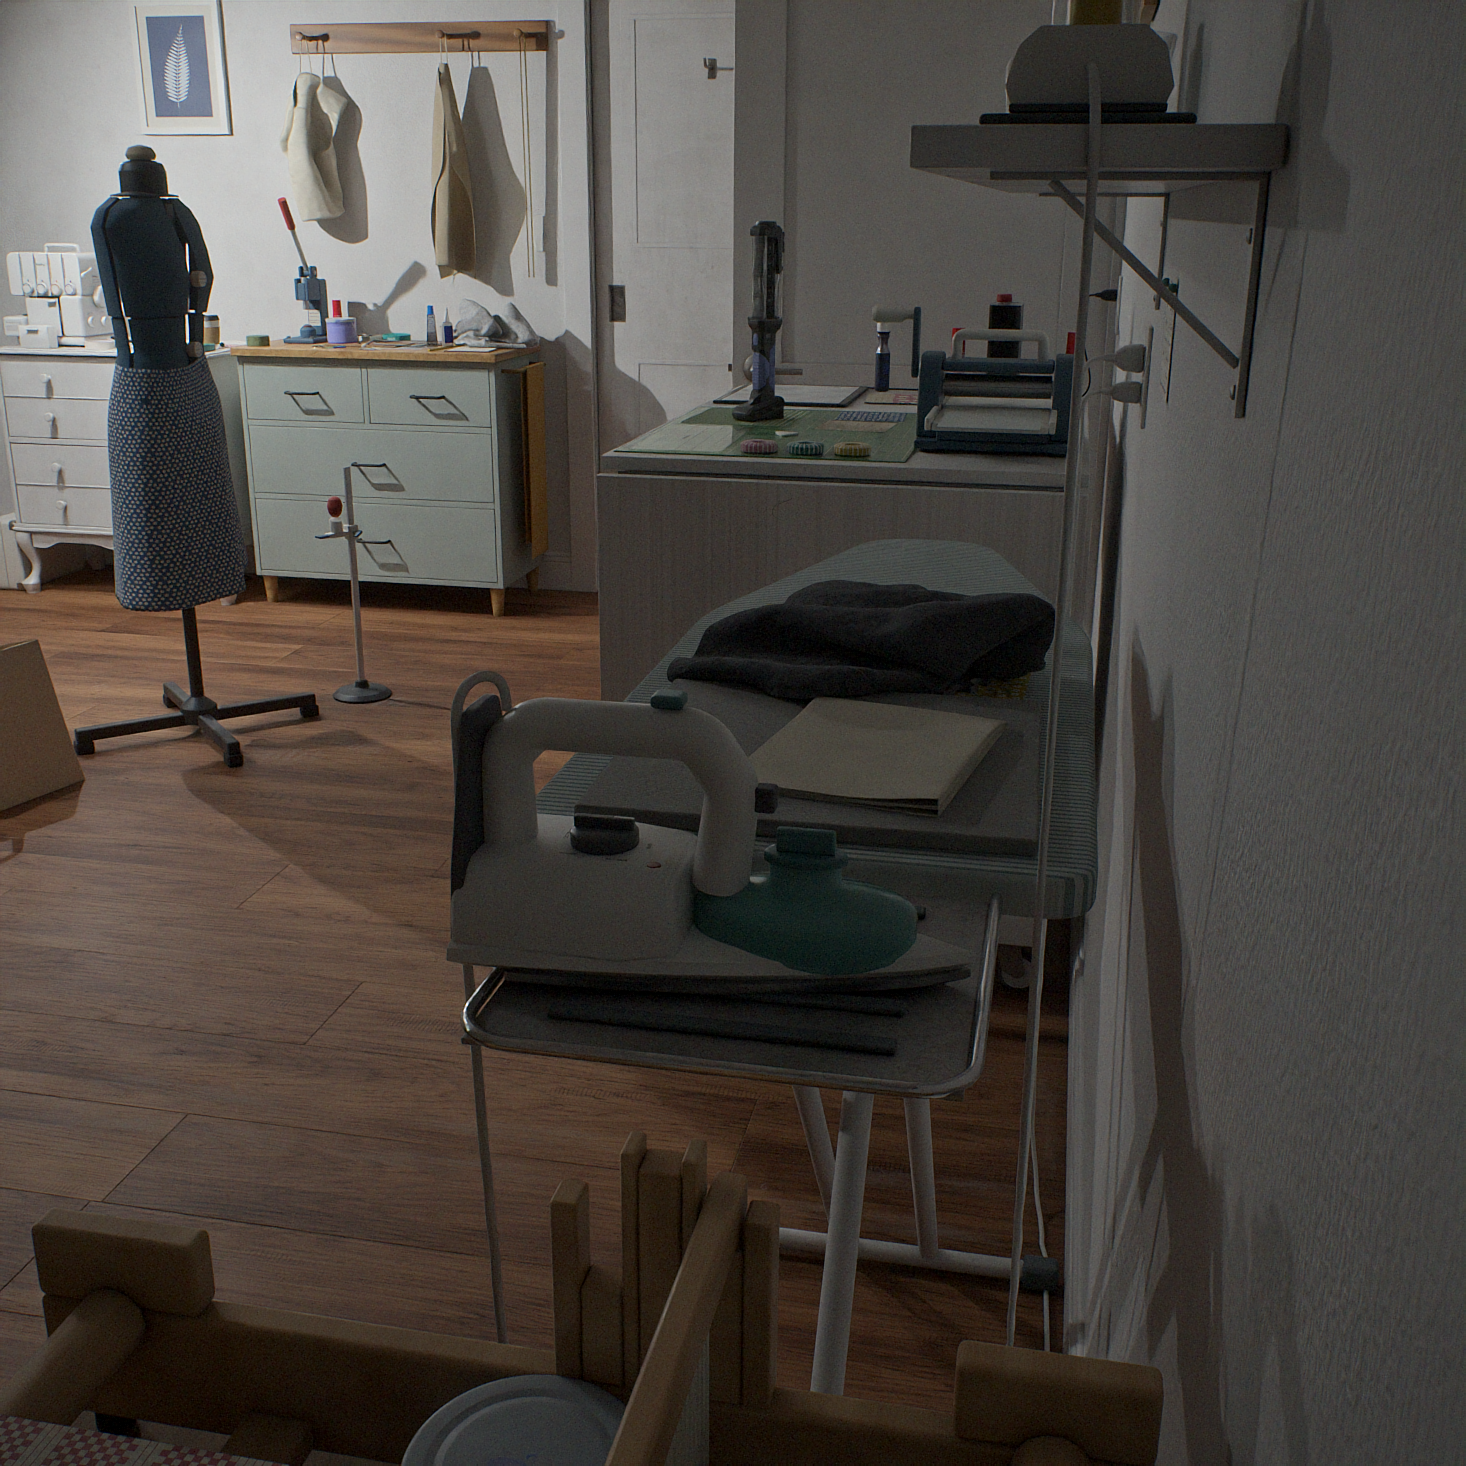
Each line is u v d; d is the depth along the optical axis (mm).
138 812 3503
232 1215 2108
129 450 3635
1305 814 534
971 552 1846
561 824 893
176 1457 600
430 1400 681
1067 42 736
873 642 1278
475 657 4727
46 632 4970
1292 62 718
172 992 2704
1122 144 716
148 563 3712
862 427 2818
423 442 5046
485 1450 621
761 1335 634
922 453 2542
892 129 3450
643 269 5197
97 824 3434
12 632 4967
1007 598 1266
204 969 2786
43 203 5535
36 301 5209
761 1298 629
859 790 1043
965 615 1257
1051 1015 2647
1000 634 1259
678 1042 790
